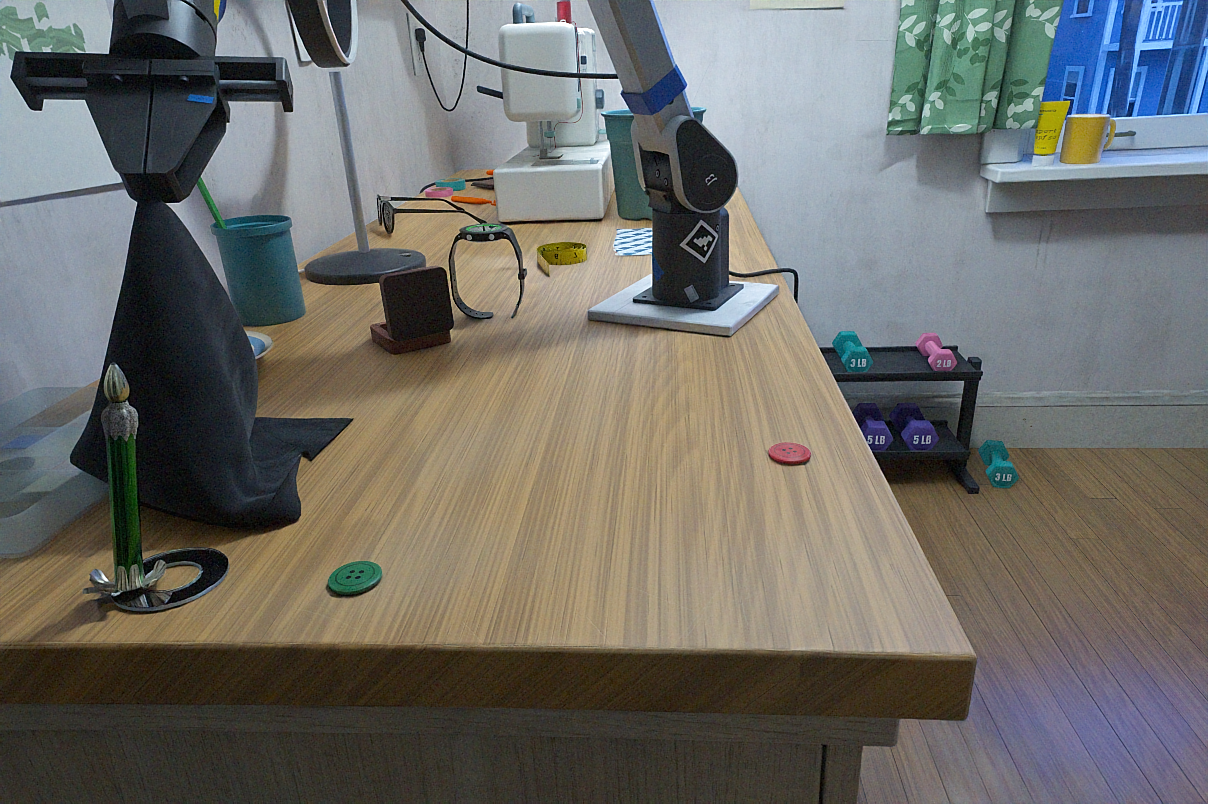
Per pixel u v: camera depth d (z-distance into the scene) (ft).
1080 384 6.845
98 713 1.376
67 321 2.354
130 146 1.567
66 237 2.355
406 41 5.385
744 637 1.223
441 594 1.351
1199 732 4.183
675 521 1.529
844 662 1.189
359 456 1.835
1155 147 6.416
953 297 6.632
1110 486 6.408
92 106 1.600
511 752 1.402
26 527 1.599
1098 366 6.774
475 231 2.622
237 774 1.467
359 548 1.489
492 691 1.258
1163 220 6.295
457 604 1.324
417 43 5.551
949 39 5.618
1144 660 4.656
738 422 1.920
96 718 1.381
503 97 4.071
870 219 6.436
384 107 4.950
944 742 4.161
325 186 4.089
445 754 1.415
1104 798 3.844
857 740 1.286
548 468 1.745
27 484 1.779
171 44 1.666
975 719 4.293
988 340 6.752
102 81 1.629
